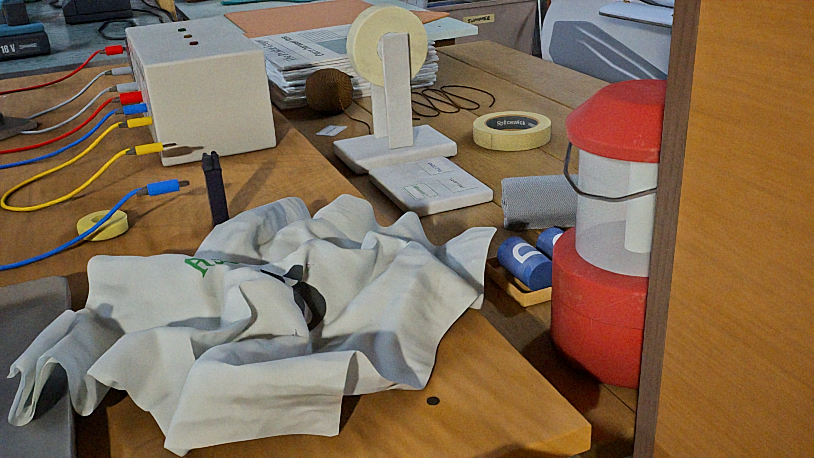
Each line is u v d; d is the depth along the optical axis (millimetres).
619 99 535
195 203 761
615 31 2237
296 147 899
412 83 1416
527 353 637
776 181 334
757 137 339
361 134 1187
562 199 818
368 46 996
